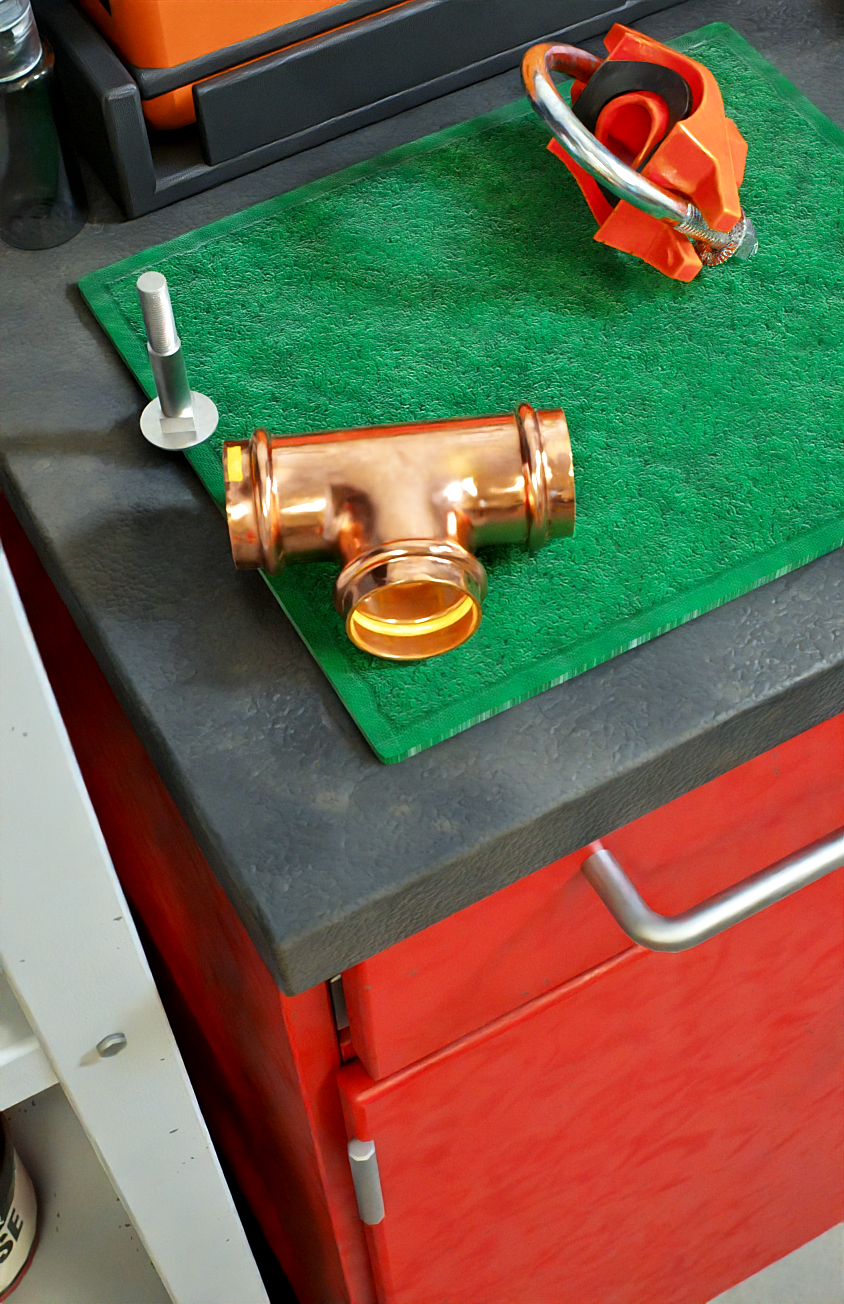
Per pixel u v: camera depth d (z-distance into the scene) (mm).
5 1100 542
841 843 615
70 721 938
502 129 676
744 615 558
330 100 666
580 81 637
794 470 582
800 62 696
